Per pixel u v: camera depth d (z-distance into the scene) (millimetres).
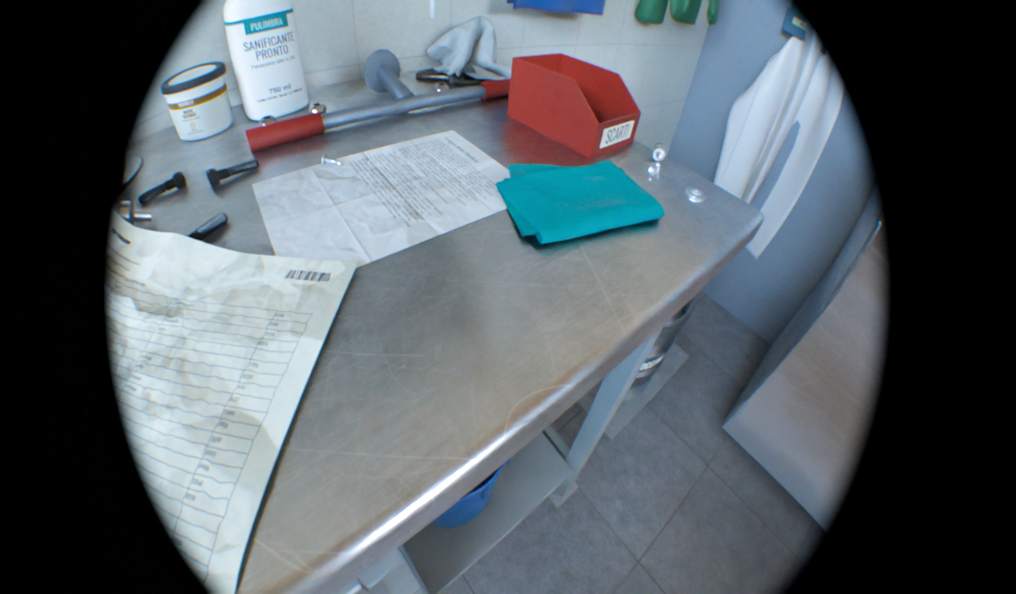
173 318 214
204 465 156
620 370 607
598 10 762
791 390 886
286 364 201
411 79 611
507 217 328
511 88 485
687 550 901
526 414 197
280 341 212
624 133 454
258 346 208
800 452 906
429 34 643
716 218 365
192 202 309
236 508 145
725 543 912
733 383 1305
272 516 147
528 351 225
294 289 242
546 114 456
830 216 1110
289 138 397
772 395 939
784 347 984
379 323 230
